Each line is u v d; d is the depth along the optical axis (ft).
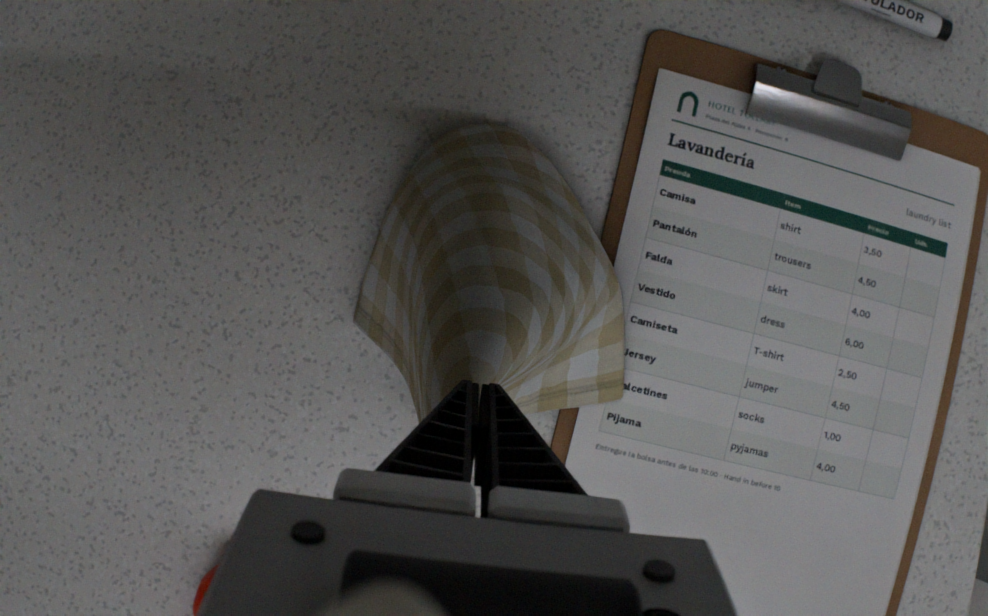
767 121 1.842
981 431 1.830
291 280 1.819
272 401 1.805
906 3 1.831
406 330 1.530
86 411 1.795
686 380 1.809
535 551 0.598
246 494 1.793
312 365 1.810
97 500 1.785
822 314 1.822
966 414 1.831
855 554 1.796
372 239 1.826
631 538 0.629
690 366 1.811
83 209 1.818
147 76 1.836
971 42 1.878
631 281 1.817
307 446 1.801
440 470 0.731
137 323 1.807
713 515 1.796
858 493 1.803
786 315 1.820
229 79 1.839
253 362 1.808
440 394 1.024
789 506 1.799
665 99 1.838
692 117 1.838
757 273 1.824
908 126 1.810
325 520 0.600
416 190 1.640
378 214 1.829
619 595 0.487
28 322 1.802
